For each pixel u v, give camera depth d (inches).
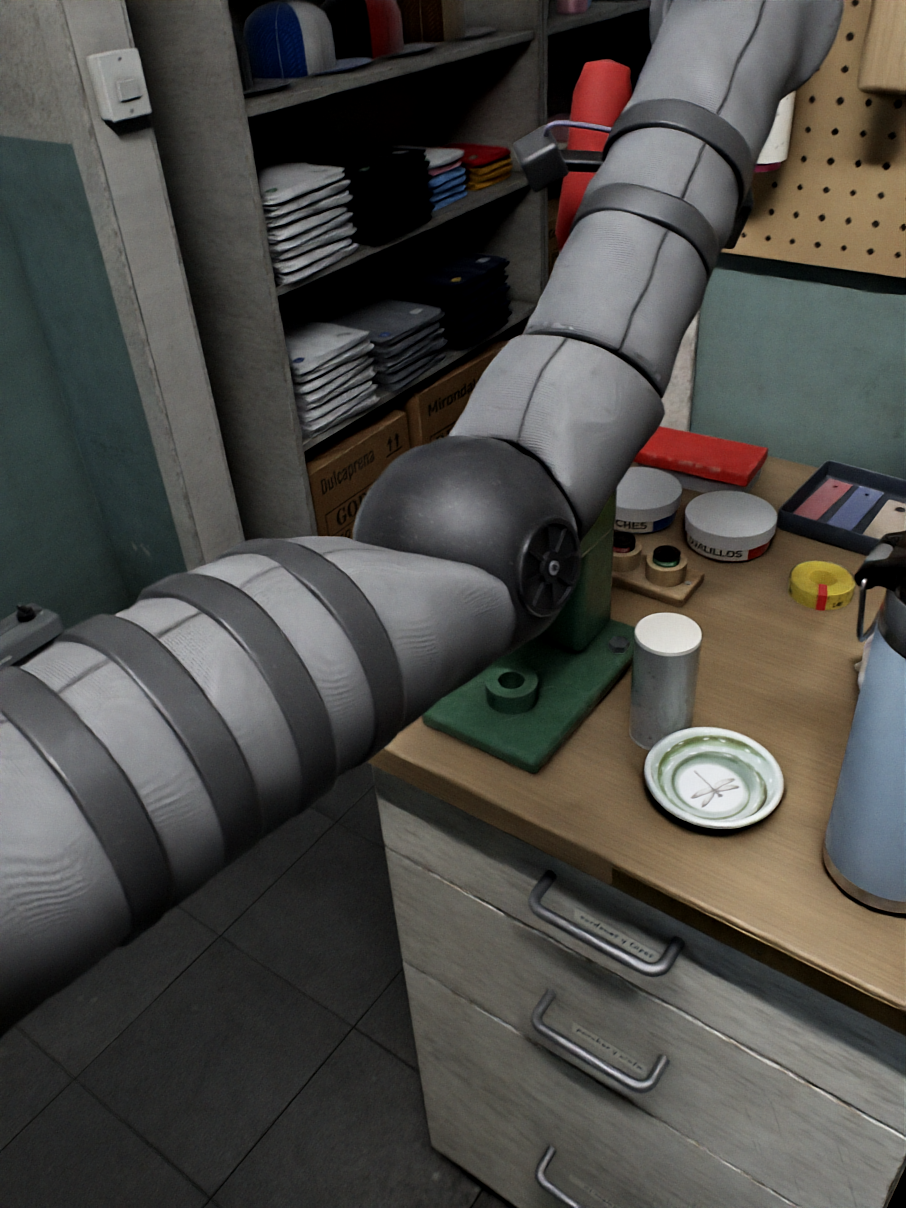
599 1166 39.70
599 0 108.13
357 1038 59.81
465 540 15.23
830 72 34.23
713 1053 30.63
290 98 71.32
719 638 33.83
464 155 96.22
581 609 31.38
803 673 32.14
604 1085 36.06
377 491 16.31
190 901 68.65
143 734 11.38
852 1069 27.01
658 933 29.07
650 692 28.37
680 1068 32.23
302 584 13.34
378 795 34.70
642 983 30.96
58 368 75.88
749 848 26.62
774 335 41.02
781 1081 29.27
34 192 66.08
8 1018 10.59
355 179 80.18
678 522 39.89
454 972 38.38
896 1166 28.10
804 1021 27.16
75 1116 56.96
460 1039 41.31
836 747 29.42
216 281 77.87
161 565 82.41
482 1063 41.25
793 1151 30.82
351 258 81.63
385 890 68.46
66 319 71.72
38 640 73.34
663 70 19.03
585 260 18.11
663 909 26.26
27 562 79.81
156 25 67.85
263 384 81.02
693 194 18.16
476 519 15.26
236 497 91.85
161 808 11.35
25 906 10.34
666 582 35.46
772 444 43.64
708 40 18.67
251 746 12.14
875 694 21.77
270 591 13.08
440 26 88.14
